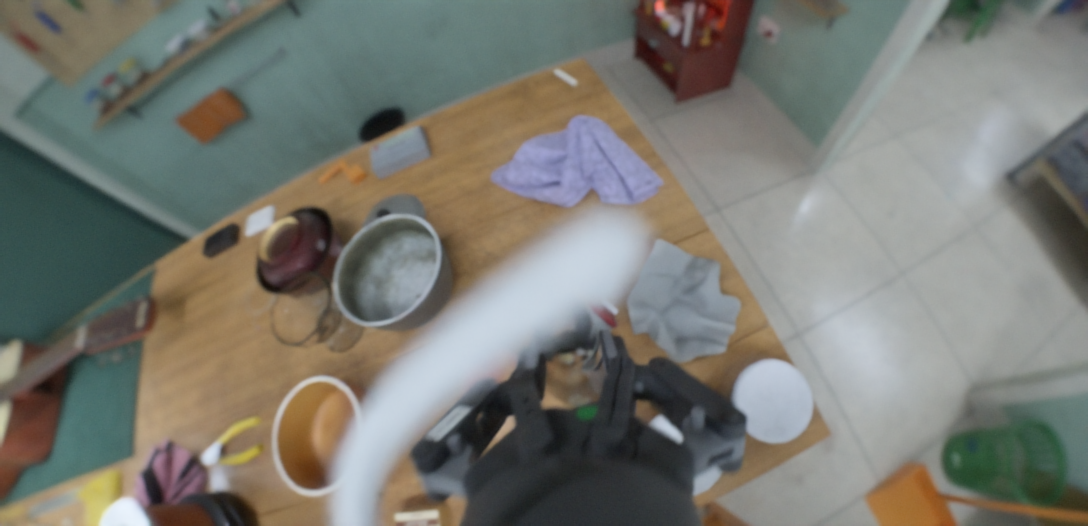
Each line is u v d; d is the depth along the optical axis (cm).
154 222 136.8
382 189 58.6
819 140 132.1
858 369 109.1
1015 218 118.3
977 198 125.8
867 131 149.5
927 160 138.1
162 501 37.5
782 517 95.3
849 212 133.8
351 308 41.8
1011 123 139.4
